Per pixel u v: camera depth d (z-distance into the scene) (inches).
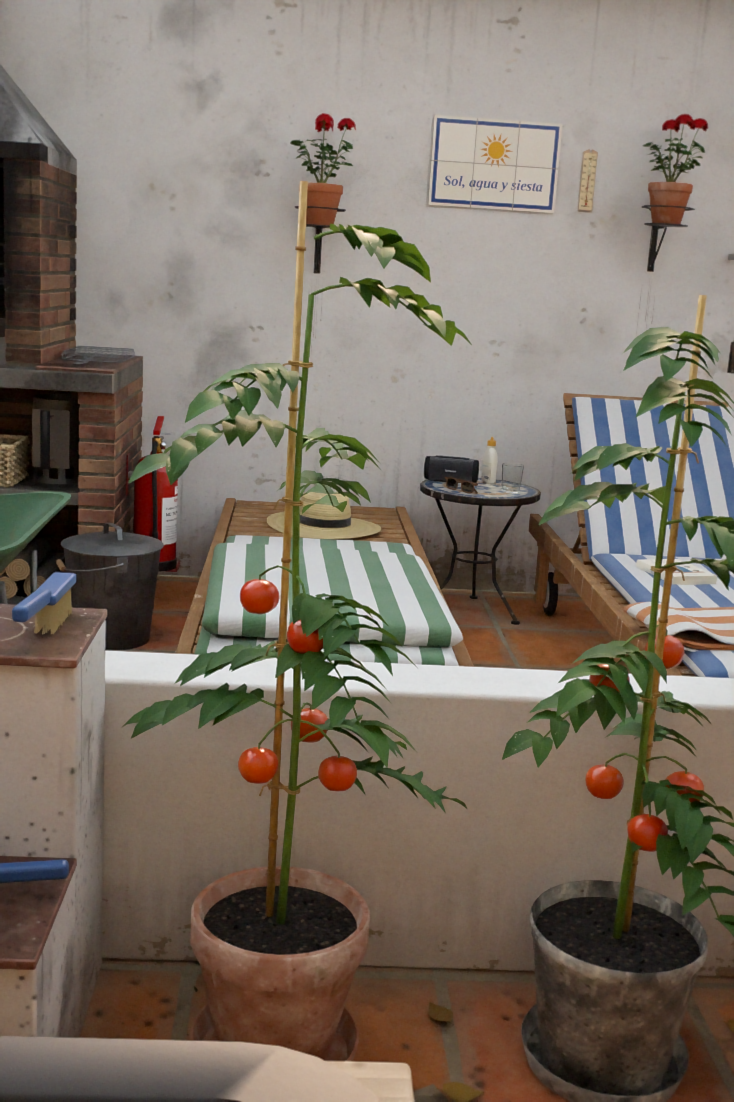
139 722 67.10
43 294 145.49
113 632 139.59
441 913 78.60
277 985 63.37
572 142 163.82
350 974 66.52
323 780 65.63
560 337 169.94
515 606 170.63
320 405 170.63
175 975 77.28
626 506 147.69
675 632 104.60
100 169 161.84
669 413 56.96
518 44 160.57
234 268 165.67
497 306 168.52
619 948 68.25
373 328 168.45
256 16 158.27
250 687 74.43
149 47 158.55
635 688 78.30
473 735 75.77
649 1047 66.51
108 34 157.95
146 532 156.56
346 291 167.09
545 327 169.51
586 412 157.09
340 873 77.59
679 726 76.27
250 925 67.75
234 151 162.09
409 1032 73.00
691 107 163.47
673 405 57.37
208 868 77.08
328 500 70.21
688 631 110.04
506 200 164.89
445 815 76.97
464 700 75.19
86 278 165.07
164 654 79.11
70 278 161.00
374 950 79.00
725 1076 70.79
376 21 159.09
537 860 78.02
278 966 63.11
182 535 174.11
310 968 63.56
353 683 75.83
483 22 159.72
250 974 63.41
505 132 162.80
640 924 70.81
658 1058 67.33
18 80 158.76
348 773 65.47
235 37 158.75
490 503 154.55
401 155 163.20
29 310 144.49
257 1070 5.91
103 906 77.36
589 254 167.43
